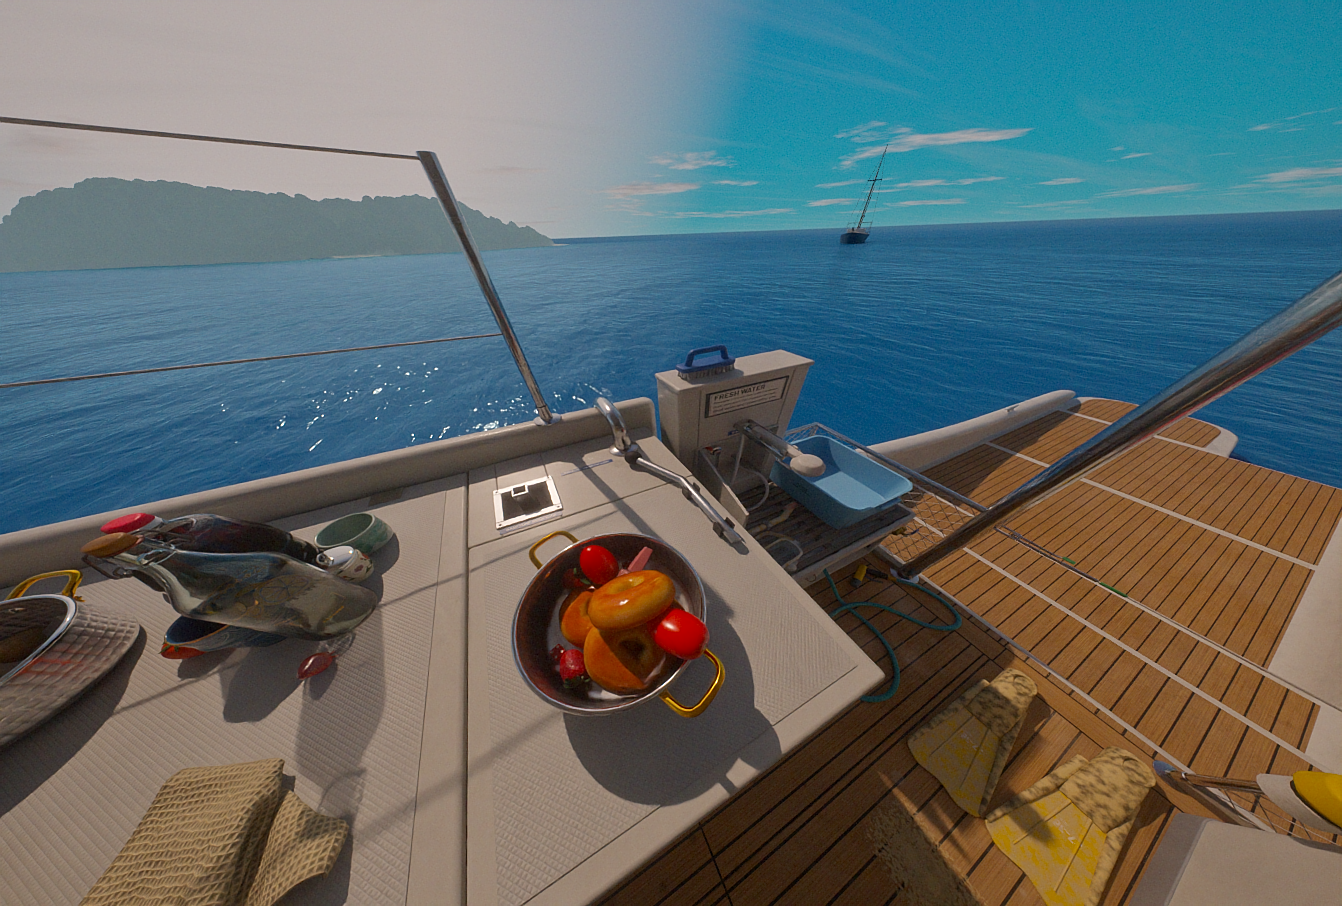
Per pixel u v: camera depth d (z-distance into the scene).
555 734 0.347
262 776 0.307
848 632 1.138
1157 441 3.125
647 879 0.709
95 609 0.423
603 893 0.263
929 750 0.868
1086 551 2.085
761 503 1.154
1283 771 0.959
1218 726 1.048
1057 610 1.379
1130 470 2.765
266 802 0.296
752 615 0.450
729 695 0.372
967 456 2.995
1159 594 1.830
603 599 0.350
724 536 0.571
